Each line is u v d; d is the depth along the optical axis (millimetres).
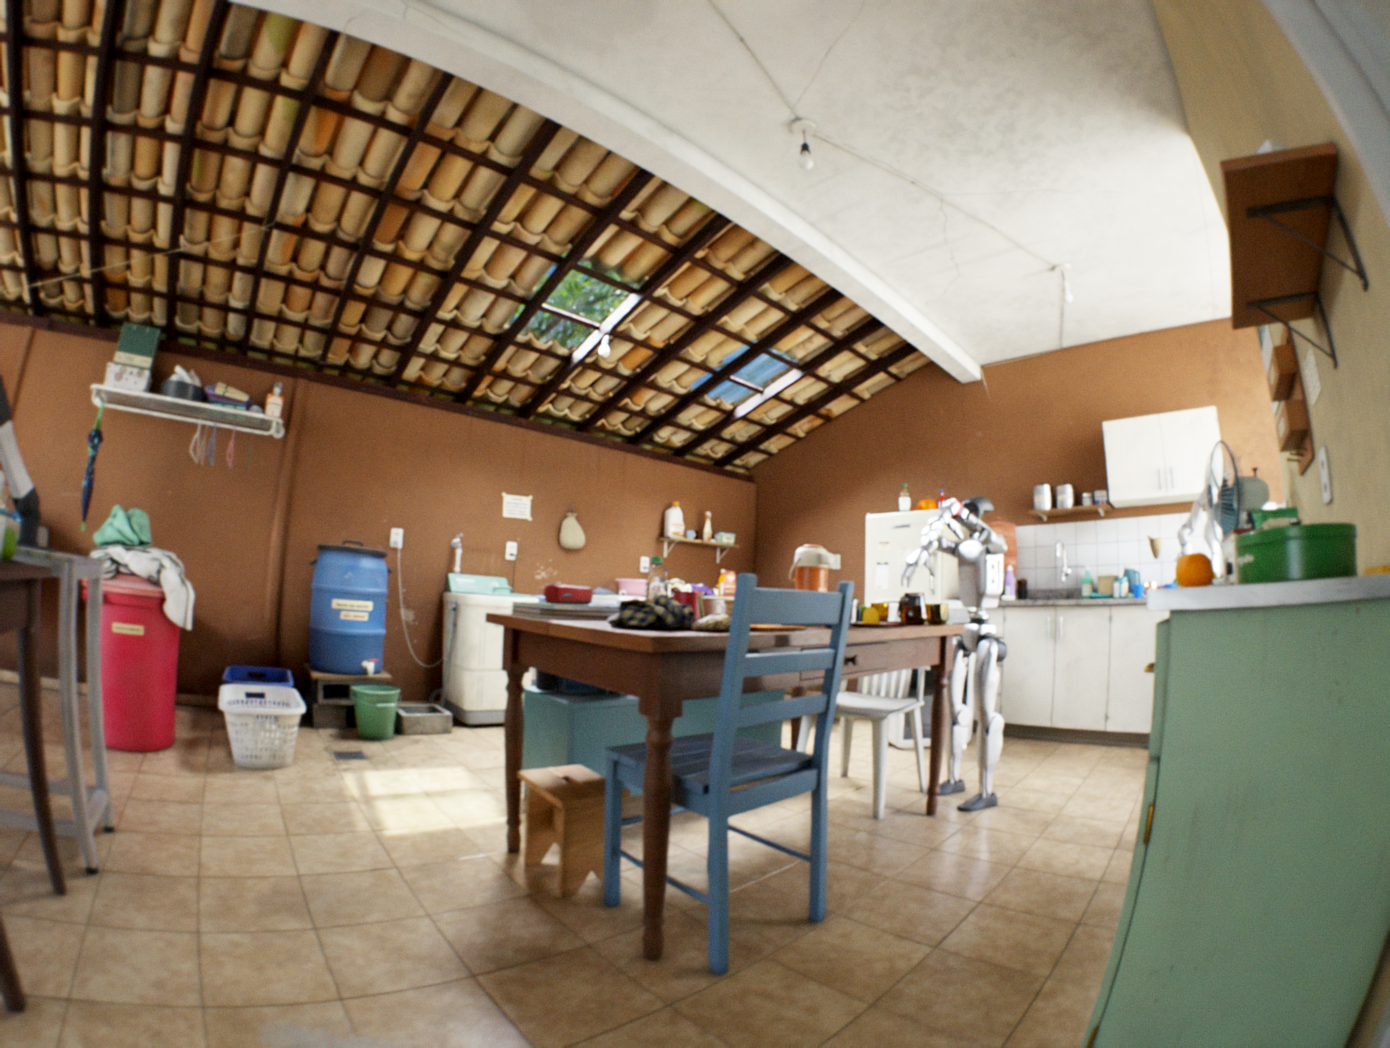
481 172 2453
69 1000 382
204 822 1323
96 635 1089
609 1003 954
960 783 2366
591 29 1636
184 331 2699
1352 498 649
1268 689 451
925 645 2077
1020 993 893
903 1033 834
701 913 1373
